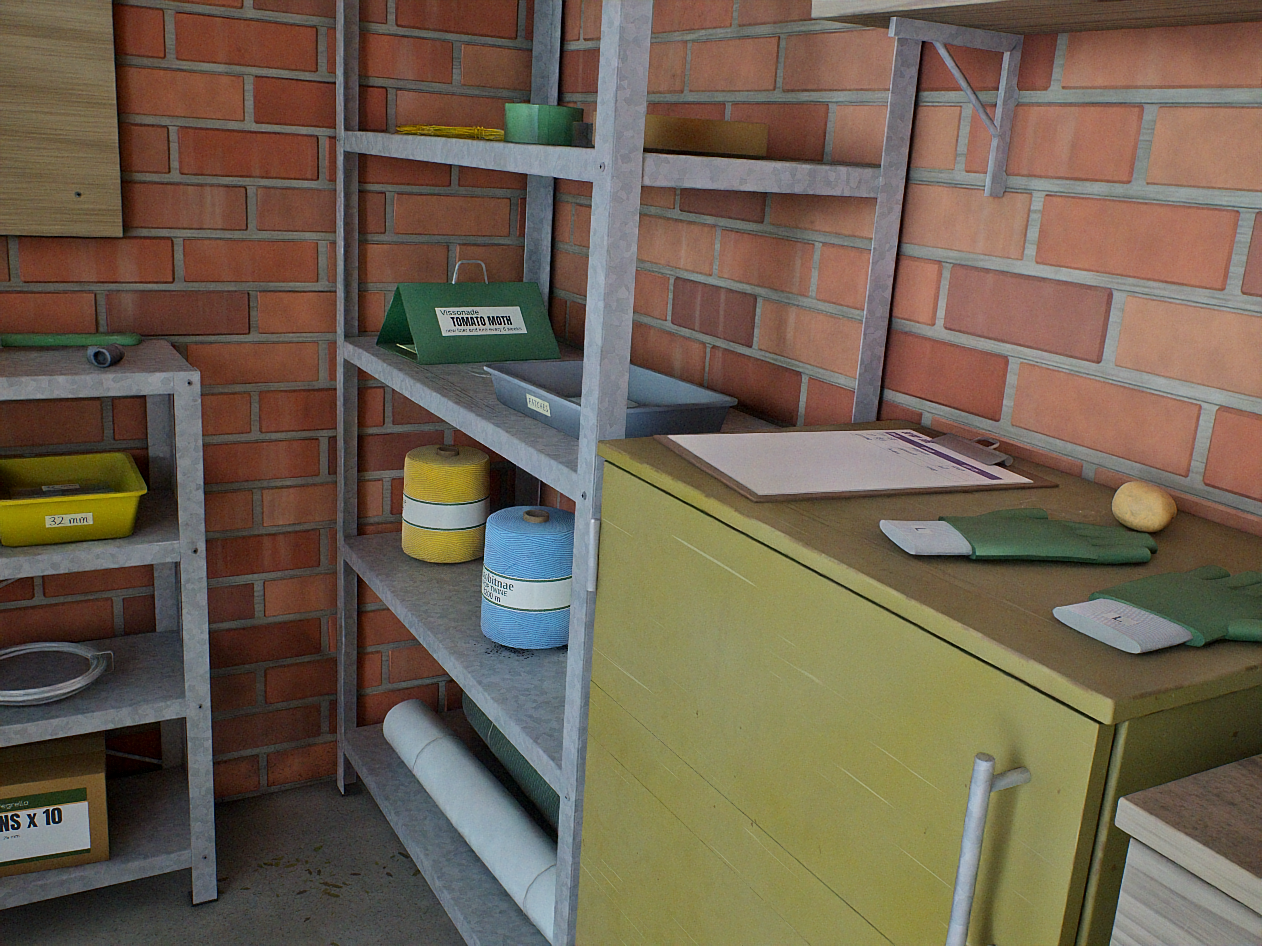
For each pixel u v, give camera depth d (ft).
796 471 3.657
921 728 2.710
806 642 3.060
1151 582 2.771
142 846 6.169
